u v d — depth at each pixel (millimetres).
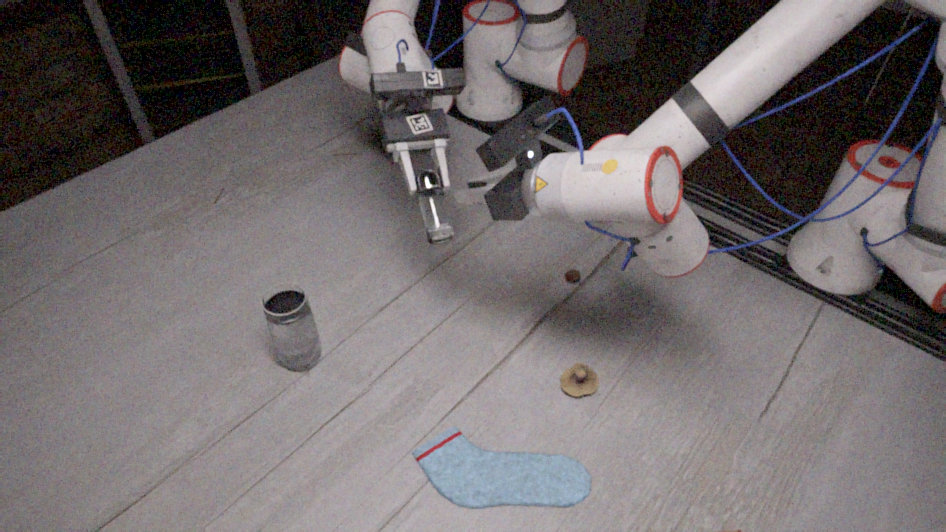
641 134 782
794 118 3136
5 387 966
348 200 1277
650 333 1047
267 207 1260
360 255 1169
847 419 938
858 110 3190
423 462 880
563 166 697
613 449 901
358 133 1441
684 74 3428
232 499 847
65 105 2782
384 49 919
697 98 748
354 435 914
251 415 935
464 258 1165
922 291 888
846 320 1069
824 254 1046
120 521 826
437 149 896
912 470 883
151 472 873
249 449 898
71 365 995
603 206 667
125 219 1233
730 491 860
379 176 1332
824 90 3322
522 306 1086
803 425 930
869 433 922
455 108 1448
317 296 1098
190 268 1143
